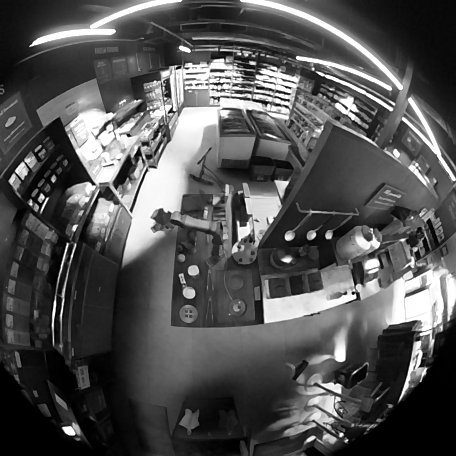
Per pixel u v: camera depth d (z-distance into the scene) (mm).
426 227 1147
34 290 593
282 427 662
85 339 899
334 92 3427
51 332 643
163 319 1650
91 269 1280
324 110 2478
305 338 1507
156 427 667
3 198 387
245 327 1639
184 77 4253
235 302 1003
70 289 930
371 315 1506
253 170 2666
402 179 444
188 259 1177
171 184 2829
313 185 600
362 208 734
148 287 1852
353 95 2792
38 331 441
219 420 596
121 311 1635
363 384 740
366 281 1001
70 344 661
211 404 941
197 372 1304
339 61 1221
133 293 1788
